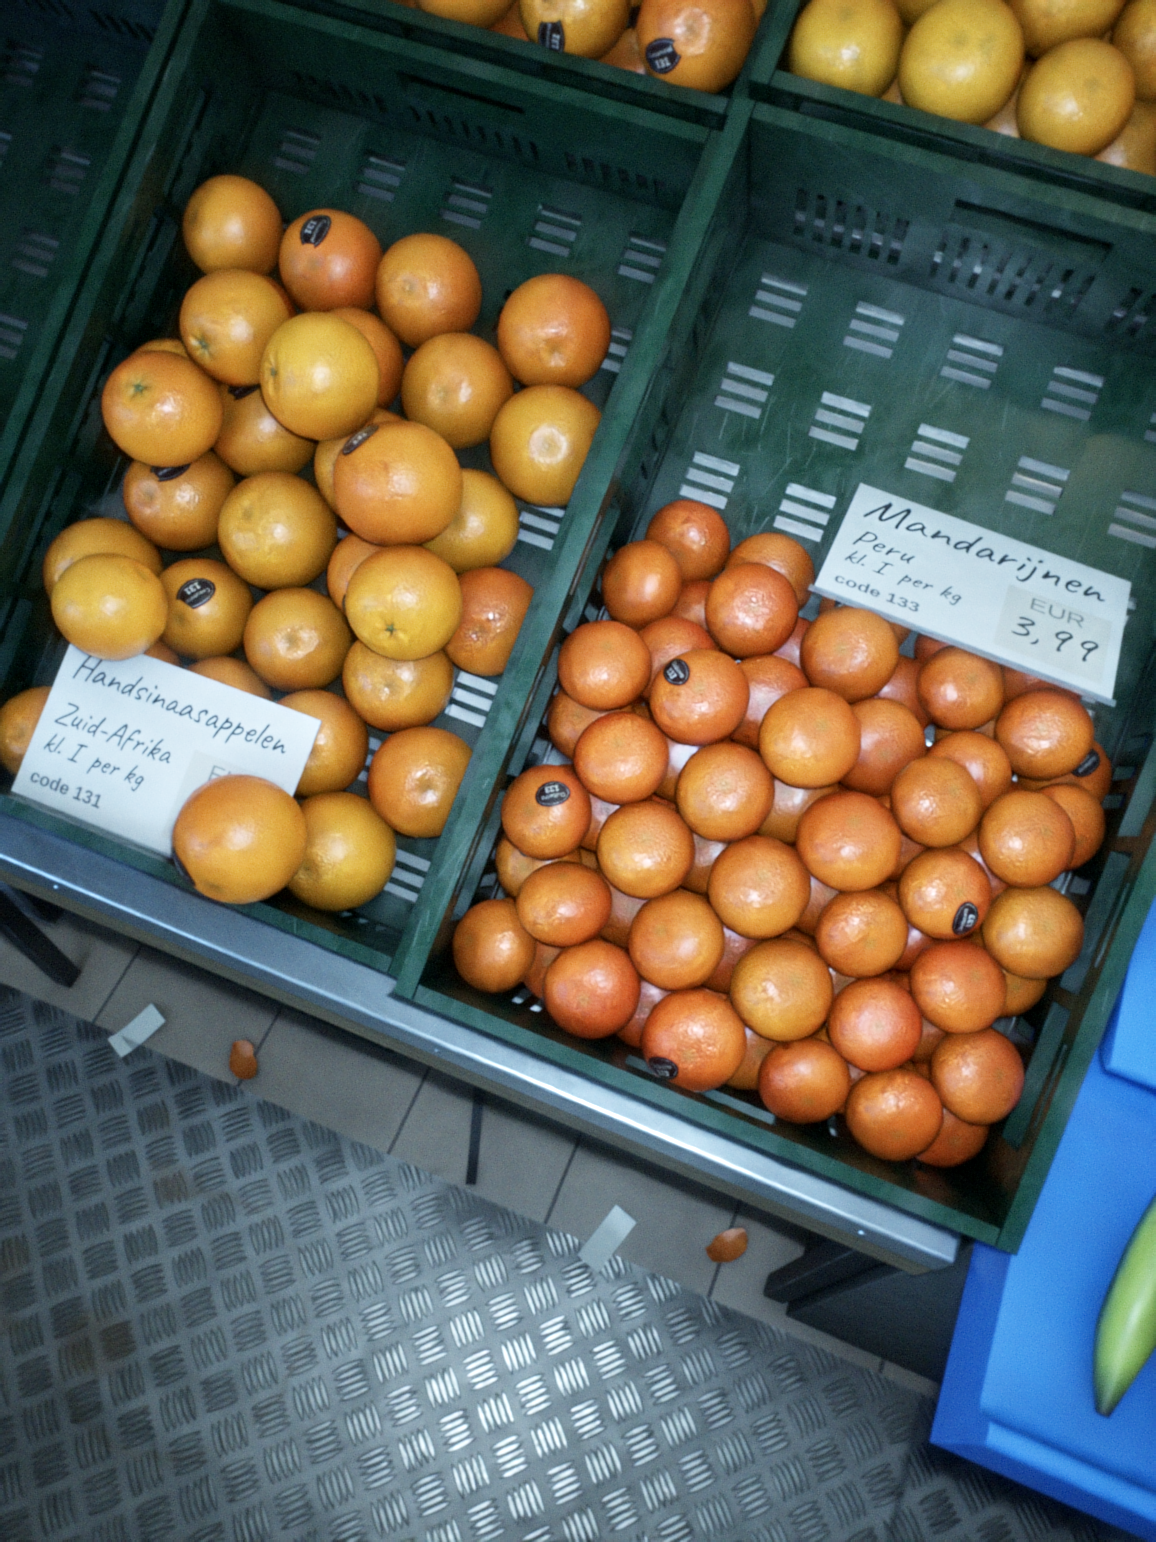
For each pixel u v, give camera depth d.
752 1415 1.260
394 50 0.806
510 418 0.809
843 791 0.737
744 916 0.719
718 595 0.776
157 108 0.828
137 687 0.839
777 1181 0.786
